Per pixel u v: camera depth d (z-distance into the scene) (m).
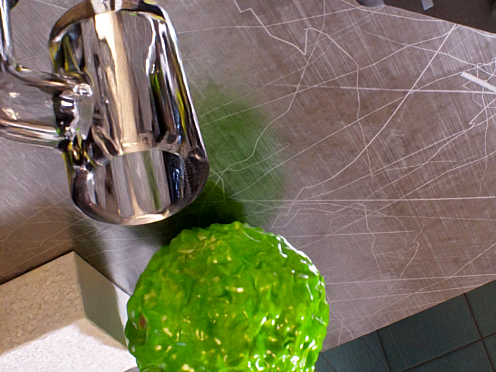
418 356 1.653
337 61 0.289
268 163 0.318
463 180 0.348
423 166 0.337
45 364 0.331
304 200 0.336
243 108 0.296
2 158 0.289
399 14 0.280
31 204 0.307
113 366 0.340
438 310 1.678
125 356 0.337
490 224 0.374
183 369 0.302
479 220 0.370
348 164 0.327
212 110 0.294
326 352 1.234
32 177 0.298
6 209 0.307
